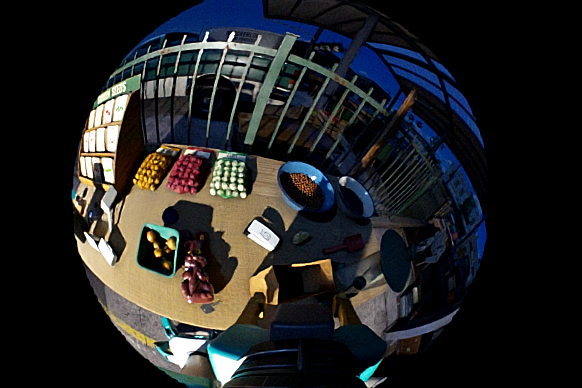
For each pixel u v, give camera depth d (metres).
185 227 0.358
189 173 0.416
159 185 0.385
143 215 0.308
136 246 0.249
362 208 0.642
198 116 1.877
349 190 0.681
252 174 0.562
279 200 0.535
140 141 0.353
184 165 0.429
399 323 0.960
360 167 0.724
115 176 0.236
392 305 1.163
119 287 0.141
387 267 0.196
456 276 1.379
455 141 3.356
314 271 0.272
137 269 0.216
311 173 0.605
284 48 0.388
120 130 0.202
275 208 0.510
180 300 0.238
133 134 0.288
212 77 1.422
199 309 0.246
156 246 0.263
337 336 0.055
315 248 0.472
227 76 1.437
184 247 0.300
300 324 0.051
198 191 0.438
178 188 0.395
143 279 0.212
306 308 0.073
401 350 0.564
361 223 0.627
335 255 0.480
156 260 0.249
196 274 0.259
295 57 0.440
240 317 0.107
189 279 0.246
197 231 0.358
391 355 0.572
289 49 0.393
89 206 0.158
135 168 0.365
